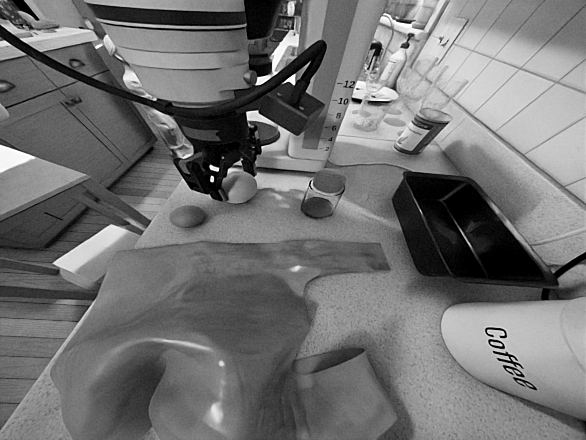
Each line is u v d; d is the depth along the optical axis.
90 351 0.152
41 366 0.782
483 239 0.300
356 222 0.332
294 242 0.286
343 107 0.273
